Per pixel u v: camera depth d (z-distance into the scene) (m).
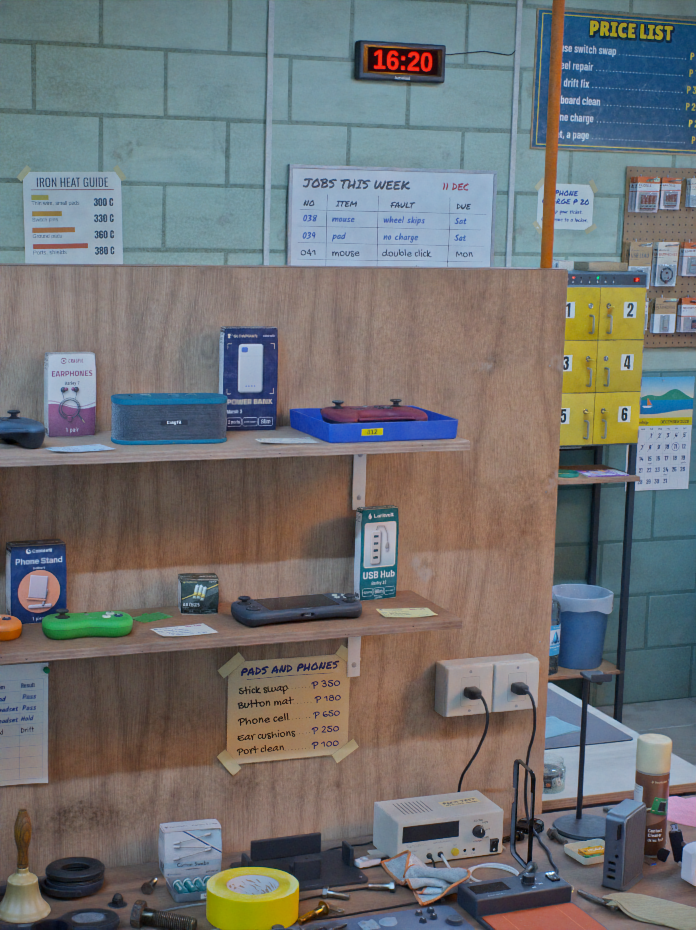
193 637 2.536
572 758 3.330
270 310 2.700
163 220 5.296
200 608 2.666
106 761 2.720
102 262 5.241
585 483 5.669
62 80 5.112
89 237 5.215
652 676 6.236
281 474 2.751
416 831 2.775
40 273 2.557
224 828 2.815
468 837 2.814
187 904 2.618
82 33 5.112
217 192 5.343
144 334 2.631
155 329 2.636
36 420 2.590
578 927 2.553
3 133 5.074
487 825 2.824
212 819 2.759
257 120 5.355
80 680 2.683
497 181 5.691
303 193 5.436
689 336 6.036
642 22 5.785
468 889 2.619
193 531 2.712
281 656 2.803
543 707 3.004
